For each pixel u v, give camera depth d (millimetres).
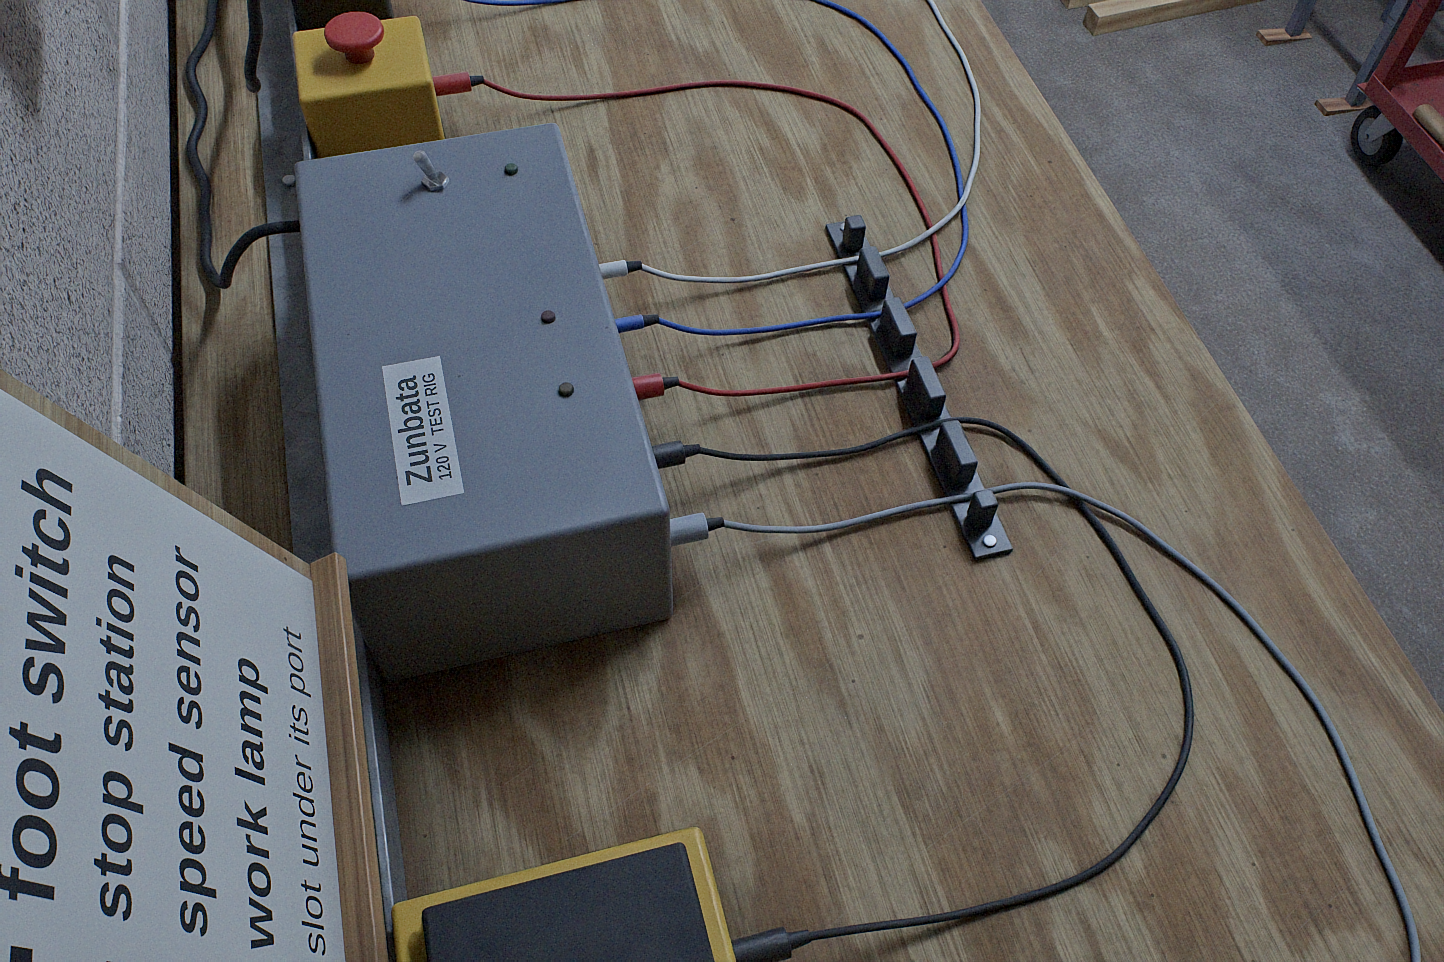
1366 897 593
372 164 717
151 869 371
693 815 609
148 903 364
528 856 595
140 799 379
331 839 465
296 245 825
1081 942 578
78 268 641
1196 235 2152
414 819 604
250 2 680
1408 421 1920
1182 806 617
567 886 514
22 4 640
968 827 608
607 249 836
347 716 491
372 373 626
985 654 664
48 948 324
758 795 615
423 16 982
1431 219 2190
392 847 569
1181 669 658
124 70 827
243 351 776
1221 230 2161
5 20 609
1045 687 653
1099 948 576
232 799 420
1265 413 1923
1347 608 686
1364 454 1880
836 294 816
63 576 388
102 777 367
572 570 601
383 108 833
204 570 460
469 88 877
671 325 757
